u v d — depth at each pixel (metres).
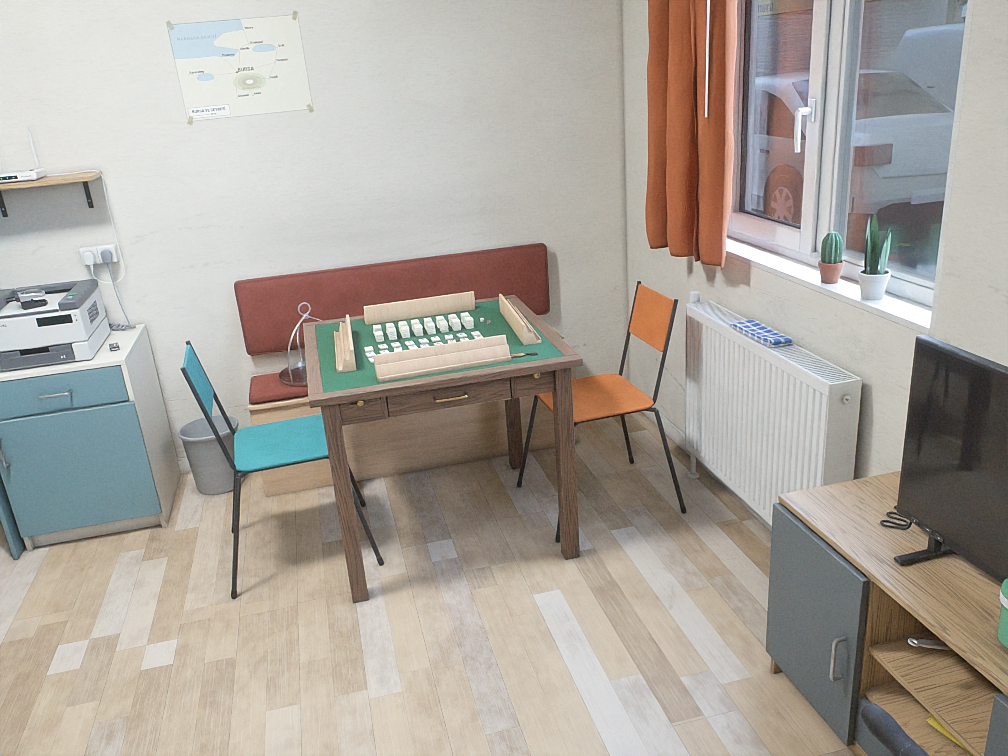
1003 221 1.803
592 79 3.673
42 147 3.251
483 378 2.581
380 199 3.627
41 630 2.763
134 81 3.251
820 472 2.413
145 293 3.524
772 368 2.586
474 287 3.793
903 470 1.871
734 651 2.419
